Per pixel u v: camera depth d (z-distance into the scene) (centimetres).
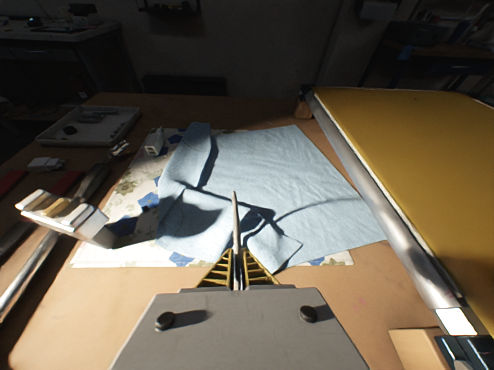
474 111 50.6
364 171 31.3
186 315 6.2
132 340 5.4
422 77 209.2
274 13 163.9
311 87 56.9
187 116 60.9
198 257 29.2
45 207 23.7
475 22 172.1
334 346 5.1
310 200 38.3
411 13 156.1
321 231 33.4
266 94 220.0
